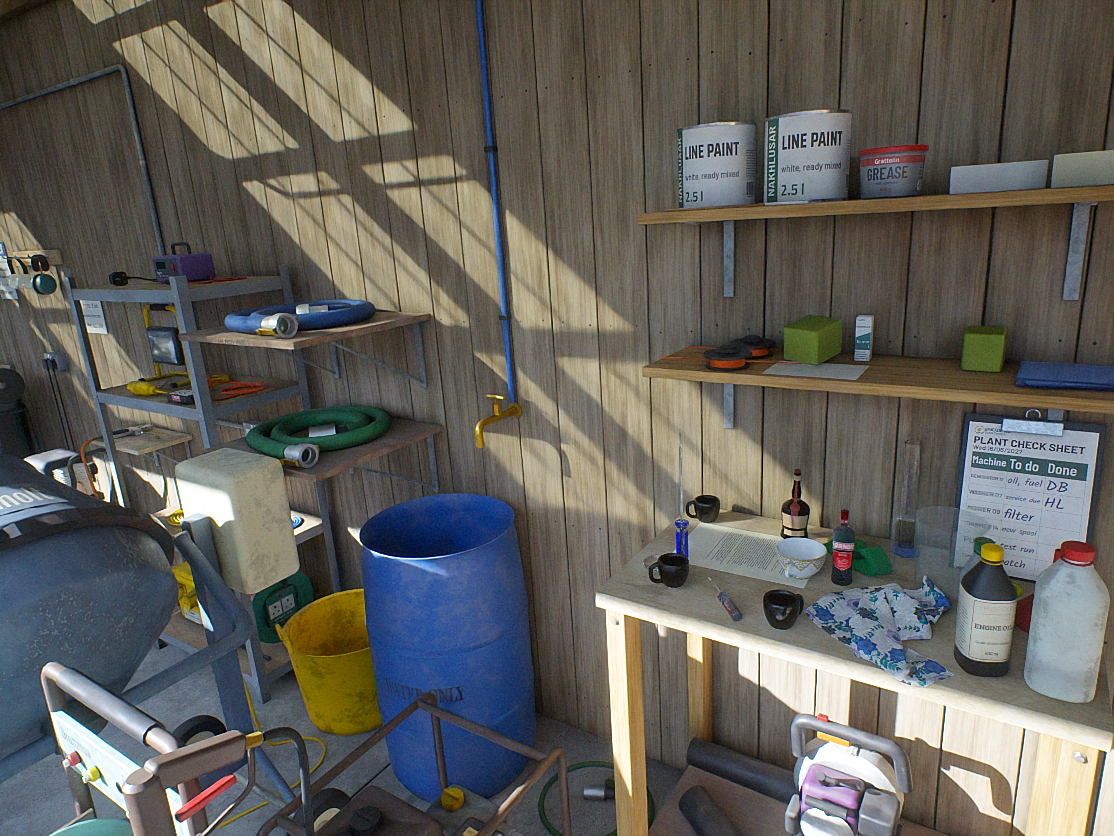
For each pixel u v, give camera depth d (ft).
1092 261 4.183
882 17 4.437
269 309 7.124
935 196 3.797
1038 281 4.350
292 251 8.141
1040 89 4.107
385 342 7.681
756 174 5.101
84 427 12.454
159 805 2.782
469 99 6.277
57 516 4.462
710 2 4.970
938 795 5.564
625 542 6.602
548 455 6.840
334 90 7.135
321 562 9.471
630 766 5.129
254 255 8.545
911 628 4.080
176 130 8.754
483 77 6.064
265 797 6.562
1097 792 4.960
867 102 4.602
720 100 5.105
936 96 4.391
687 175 4.704
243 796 3.162
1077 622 3.365
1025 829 5.263
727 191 4.615
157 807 2.773
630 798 5.211
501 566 6.352
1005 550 4.620
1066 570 3.404
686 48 5.140
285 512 6.229
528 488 7.092
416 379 7.385
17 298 12.540
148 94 8.873
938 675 3.737
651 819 6.407
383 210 7.192
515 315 6.620
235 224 8.588
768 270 5.230
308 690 7.647
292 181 7.828
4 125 11.178
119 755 3.454
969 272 4.538
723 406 5.709
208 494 5.942
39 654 4.261
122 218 9.974
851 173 4.761
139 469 11.712
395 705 6.493
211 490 5.897
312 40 7.123
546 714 7.813
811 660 4.037
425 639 6.150
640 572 5.002
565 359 6.440
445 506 7.381
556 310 6.355
